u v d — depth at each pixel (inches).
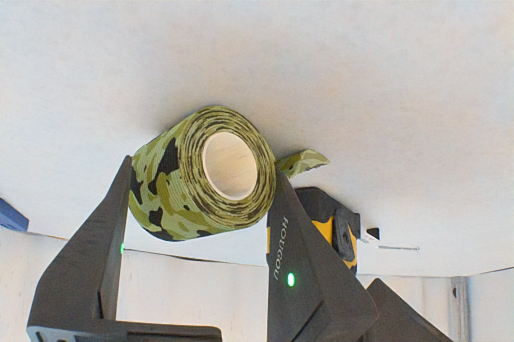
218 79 6.03
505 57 4.83
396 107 6.46
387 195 10.85
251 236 16.67
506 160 8.13
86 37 5.07
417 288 30.24
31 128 7.84
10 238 20.54
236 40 5.13
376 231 14.34
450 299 31.98
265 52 5.35
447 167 8.74
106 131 7.88
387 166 8.89
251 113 6.98
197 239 17.96
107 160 9.40
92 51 5.38
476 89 5.68
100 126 7.68
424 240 16.57
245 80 6.02
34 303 3.92
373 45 5.02
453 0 4.04
